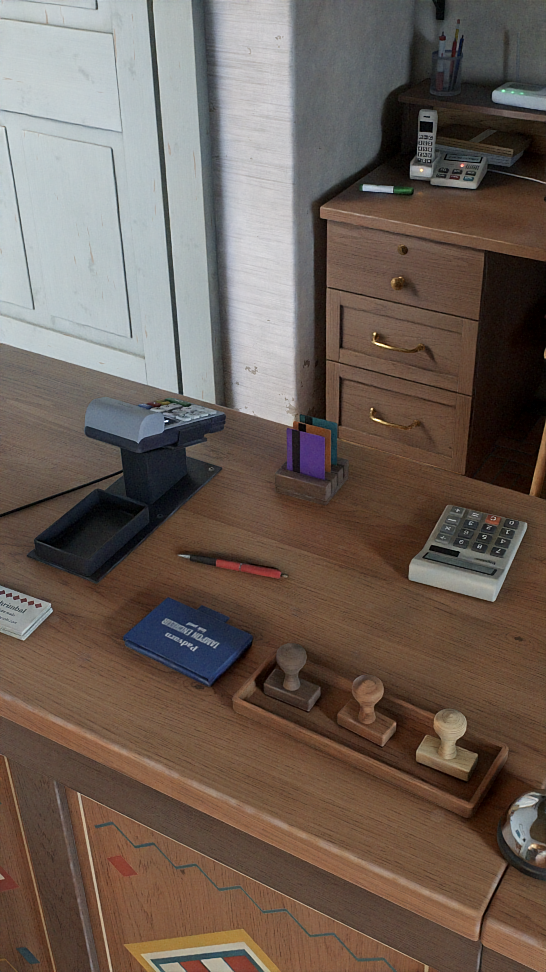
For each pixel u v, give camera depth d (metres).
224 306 3.043
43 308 3.420
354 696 1.098
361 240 2.767
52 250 3.263
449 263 2.674
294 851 1.060
